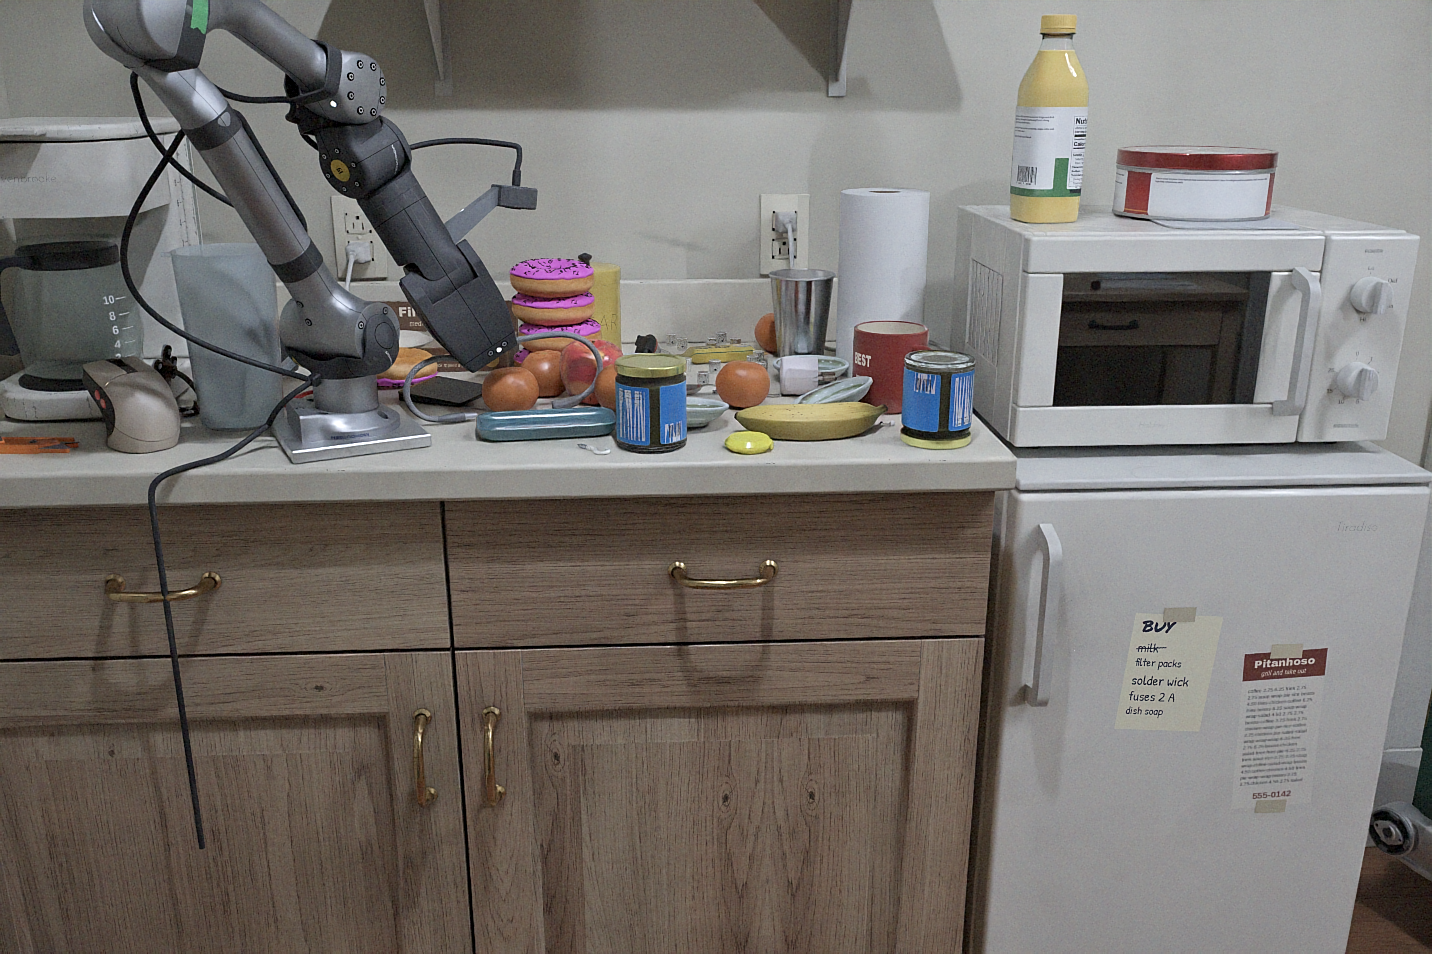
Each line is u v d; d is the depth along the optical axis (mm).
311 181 1740
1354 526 1432
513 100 1723
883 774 1414
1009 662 1460
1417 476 1422
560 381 1489
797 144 1765
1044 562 1390
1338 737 1518
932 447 1296
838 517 1311
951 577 1340
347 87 1212
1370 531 1435
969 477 1278
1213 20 1748
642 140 1750
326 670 1329
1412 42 1774
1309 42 1765
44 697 1318
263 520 1273
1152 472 1424
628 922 1451
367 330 1253
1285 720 1505
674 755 1387
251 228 1180
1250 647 1472
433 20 1625
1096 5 1732
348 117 1228
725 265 1811
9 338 1344
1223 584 1445
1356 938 1940
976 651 1369
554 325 1554
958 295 1708
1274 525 1426
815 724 1390
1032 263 1395
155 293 1519
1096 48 1750
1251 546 1432
